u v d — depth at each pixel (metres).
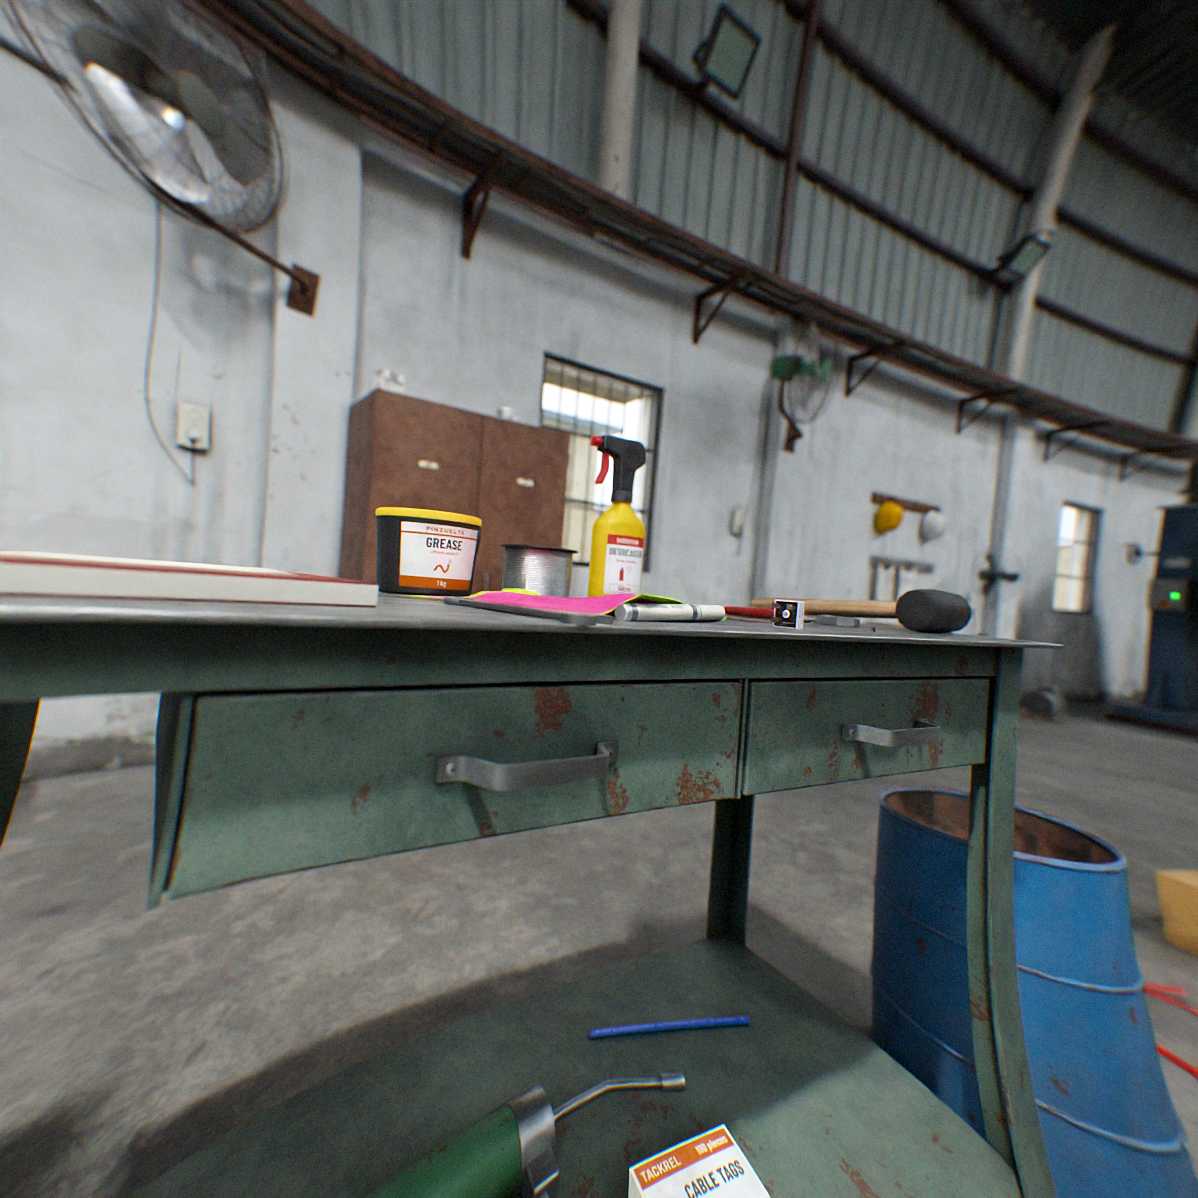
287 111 2.808
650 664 0.537
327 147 2.879
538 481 2.985
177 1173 0.796
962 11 5.688
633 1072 0.892
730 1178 0.720
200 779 0.370
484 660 0.455
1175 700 6.174
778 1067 0.931
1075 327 7.318
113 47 2.353
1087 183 7.088
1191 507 6.189
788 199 4.770
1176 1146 1.102
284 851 0.395
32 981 1.484
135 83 2.388
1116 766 4.247
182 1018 1.324
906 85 5.519
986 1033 0.894
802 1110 0.875
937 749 0.783
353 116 2.933
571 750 0.502
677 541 4.185
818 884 2.019
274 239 2.863
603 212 3.217
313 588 0.437
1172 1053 1.583
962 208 6.086
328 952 1.492
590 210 3.364
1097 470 7.308
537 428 2.971
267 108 2.856
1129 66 6.228
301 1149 0.794
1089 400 7.654
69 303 2.571
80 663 0.340
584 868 1.984
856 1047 0.992
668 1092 0.869
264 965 1.449
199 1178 0.787
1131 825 3.060
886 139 5.498
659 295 4.011
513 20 3.729
